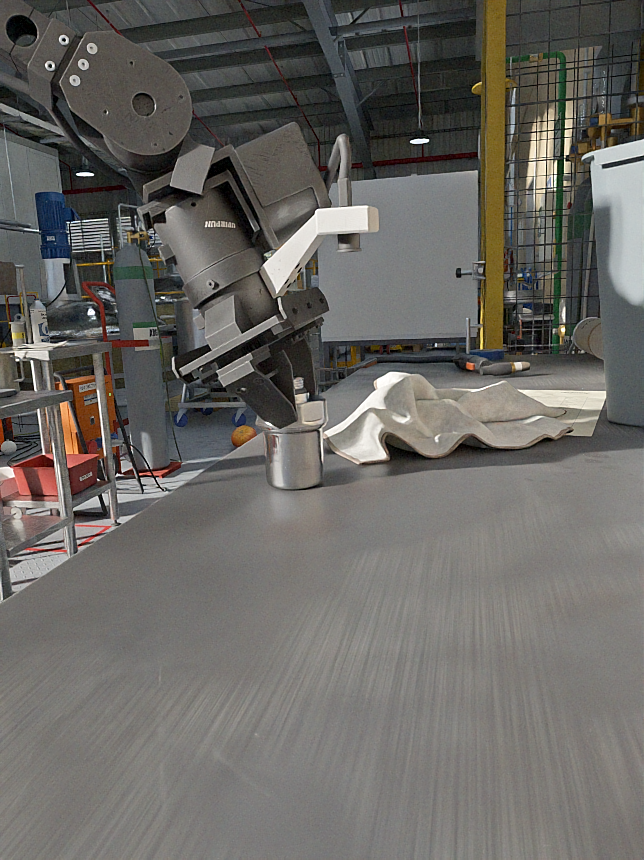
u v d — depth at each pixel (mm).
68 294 9088
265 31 11407
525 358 1355
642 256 603
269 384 425
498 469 507
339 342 4743
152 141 414
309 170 442
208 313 435
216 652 257
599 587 298
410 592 302
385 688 228
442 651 250
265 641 264
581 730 202
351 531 385
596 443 578
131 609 297
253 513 426
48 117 13016
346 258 4597
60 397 2388
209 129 14518
